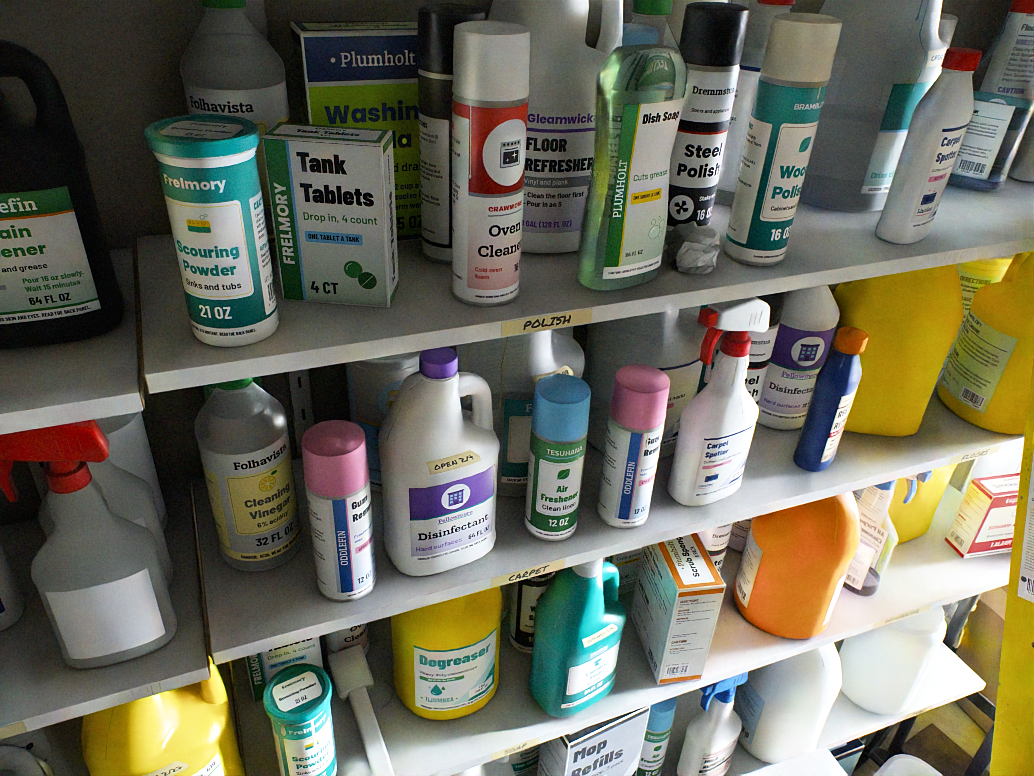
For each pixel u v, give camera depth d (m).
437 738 1.115
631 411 0.895
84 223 0.652
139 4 0.759
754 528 1.251
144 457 0.904
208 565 0.908
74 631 0.771
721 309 0.882
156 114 0.812
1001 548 1.468
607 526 0.989
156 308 0.720
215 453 0.812
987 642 2.059
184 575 0.911
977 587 1.402
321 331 0.698
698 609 1.123
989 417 1.188
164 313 0.713
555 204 0.825
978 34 1.154
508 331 0.738
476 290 0.742
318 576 0.867
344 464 0.772
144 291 0.747
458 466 0.835
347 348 0.684
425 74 0.737
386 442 0.830
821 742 1.518
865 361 1.116
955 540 1.472
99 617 0.770
